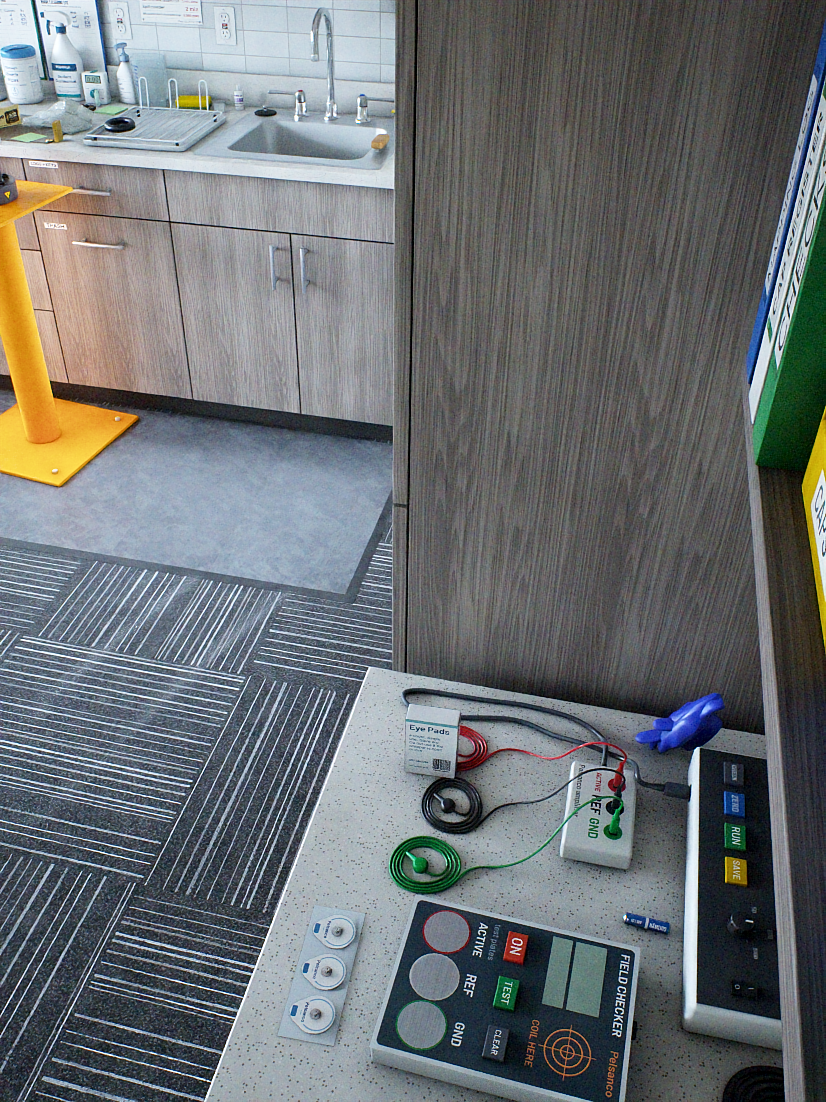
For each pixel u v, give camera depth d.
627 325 0.917
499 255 0.904
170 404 3.432
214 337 3.142
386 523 2.948
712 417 0.953
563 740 1.106
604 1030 0.821
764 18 0.742
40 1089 1.646
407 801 1.045
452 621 1.188
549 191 0.859
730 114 0.789
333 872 0.975
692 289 0.882
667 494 1.016
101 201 2.942
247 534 2.888
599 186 0.847
